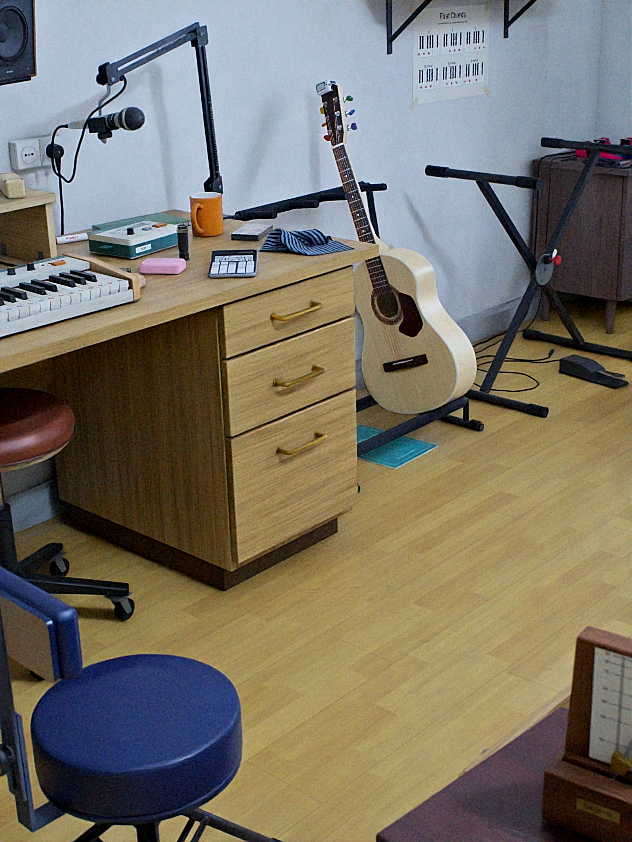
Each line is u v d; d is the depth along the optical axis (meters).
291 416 2.912
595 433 3.817
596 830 1.389
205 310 2.708
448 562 3.073
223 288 2.655
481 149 4.466
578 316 4.947
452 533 3.219
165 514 3.018
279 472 2.924
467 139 4.392
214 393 2.767
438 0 4.108
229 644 2.749
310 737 2.425
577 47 4.779
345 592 2.949
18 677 2.650
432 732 2.428
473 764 1.950
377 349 3.796
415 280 3.620
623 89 4.876
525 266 4.848
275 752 2.384
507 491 3.447
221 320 2.687
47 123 3.100
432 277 3.669
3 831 2.194
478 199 4.520
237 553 2.881
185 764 1.683
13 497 3.266
